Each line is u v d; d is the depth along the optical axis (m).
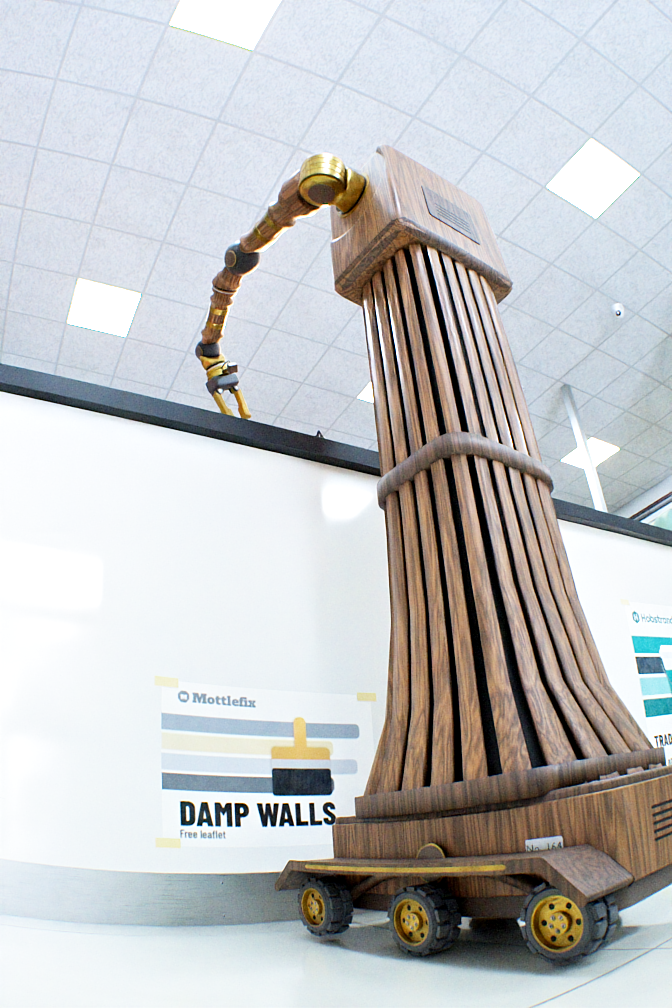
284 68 3.418
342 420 6.913
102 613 1.057
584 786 0.574
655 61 3.231
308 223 4.611
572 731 0.690
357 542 1.407
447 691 0.788
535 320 5.667
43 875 0.779
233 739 1.062
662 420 7.192
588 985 0.383
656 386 6.591
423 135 3.944
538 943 0.485
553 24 3.089
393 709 0.867
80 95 3.364
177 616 1.126
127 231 4.488
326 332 5.710
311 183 1.281
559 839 0.569
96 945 0.621
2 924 0.634
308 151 4.028
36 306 5.034
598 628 1.669
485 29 3.170
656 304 5.449
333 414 6.810
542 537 0.934
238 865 0.946
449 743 0.741
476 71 3.467
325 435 7.141
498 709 0.714
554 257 4.979
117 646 1.043
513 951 0.565
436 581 0.877
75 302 5.062
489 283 1.280
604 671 0.846
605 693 0.792
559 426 7.223
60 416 1.192
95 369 5.863
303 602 1.270
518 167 4.179
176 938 0.733
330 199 1.322
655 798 0.585
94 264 4.731
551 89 3.557
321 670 1.215
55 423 1.179
